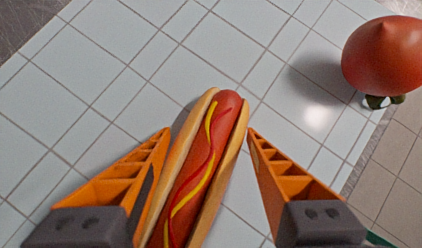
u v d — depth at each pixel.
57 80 0.157
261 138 0.128
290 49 0.176
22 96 0.152
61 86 0.156
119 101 0.157
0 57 0.158
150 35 0.169
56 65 0.159
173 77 0.164
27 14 0.166
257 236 0.146
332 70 0.175
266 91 0.167
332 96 0.171
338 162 0.161
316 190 0.086
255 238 0.146
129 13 0.171
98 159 0.148
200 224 0.117
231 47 0.172
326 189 0.081
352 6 0.189
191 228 0.121
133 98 0.158
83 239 0.056
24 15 0.165
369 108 0.171
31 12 0.166
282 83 0.170
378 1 0.193
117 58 0.163
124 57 0.164
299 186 0.088
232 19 0.177
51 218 0.062
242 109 0.133
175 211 0.117
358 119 0.169
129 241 0.072
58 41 0.162
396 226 1.027
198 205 0.122
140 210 0.082
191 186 0.120
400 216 1.038
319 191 0.084
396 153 1.098
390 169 1.079
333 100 0.170
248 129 0.142
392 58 0.114
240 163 0.155
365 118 0.169
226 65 0.169
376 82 0.127
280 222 0.076
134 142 0.152
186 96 0.162
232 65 0.169
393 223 1.029
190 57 0.168
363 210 1.029
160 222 0.119
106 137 0.151
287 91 0.169
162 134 0.127
